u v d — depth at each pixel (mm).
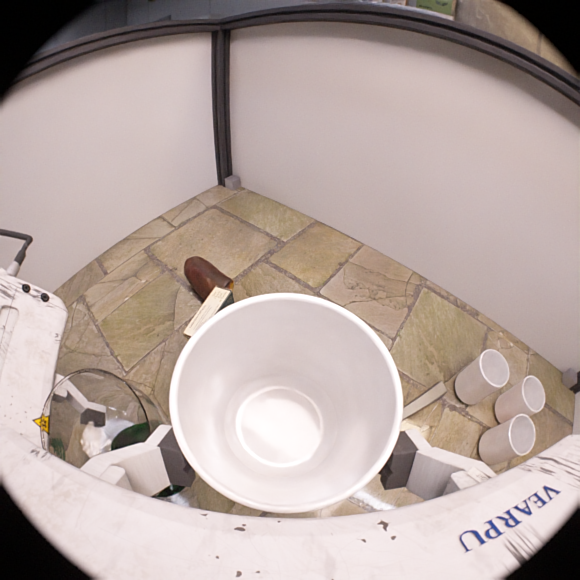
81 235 530
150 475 63
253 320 105
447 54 279
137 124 500
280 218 744
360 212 643
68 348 420
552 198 308
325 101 501
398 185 533
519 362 472
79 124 366
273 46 455
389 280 614
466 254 517
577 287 339
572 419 347
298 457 139
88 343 438
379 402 91
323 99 500
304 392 163
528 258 410
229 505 293
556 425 349
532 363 468
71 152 390
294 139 620
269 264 620
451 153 411
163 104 522
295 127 594
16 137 239
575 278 336
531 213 359
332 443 140
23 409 78
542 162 287
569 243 319
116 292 533
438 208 503
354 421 116
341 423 137
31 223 379
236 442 139
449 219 500
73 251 527
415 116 409
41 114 264
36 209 377
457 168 422
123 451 60
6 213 302
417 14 229
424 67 326
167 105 534
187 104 580
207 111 649
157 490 64
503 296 499
